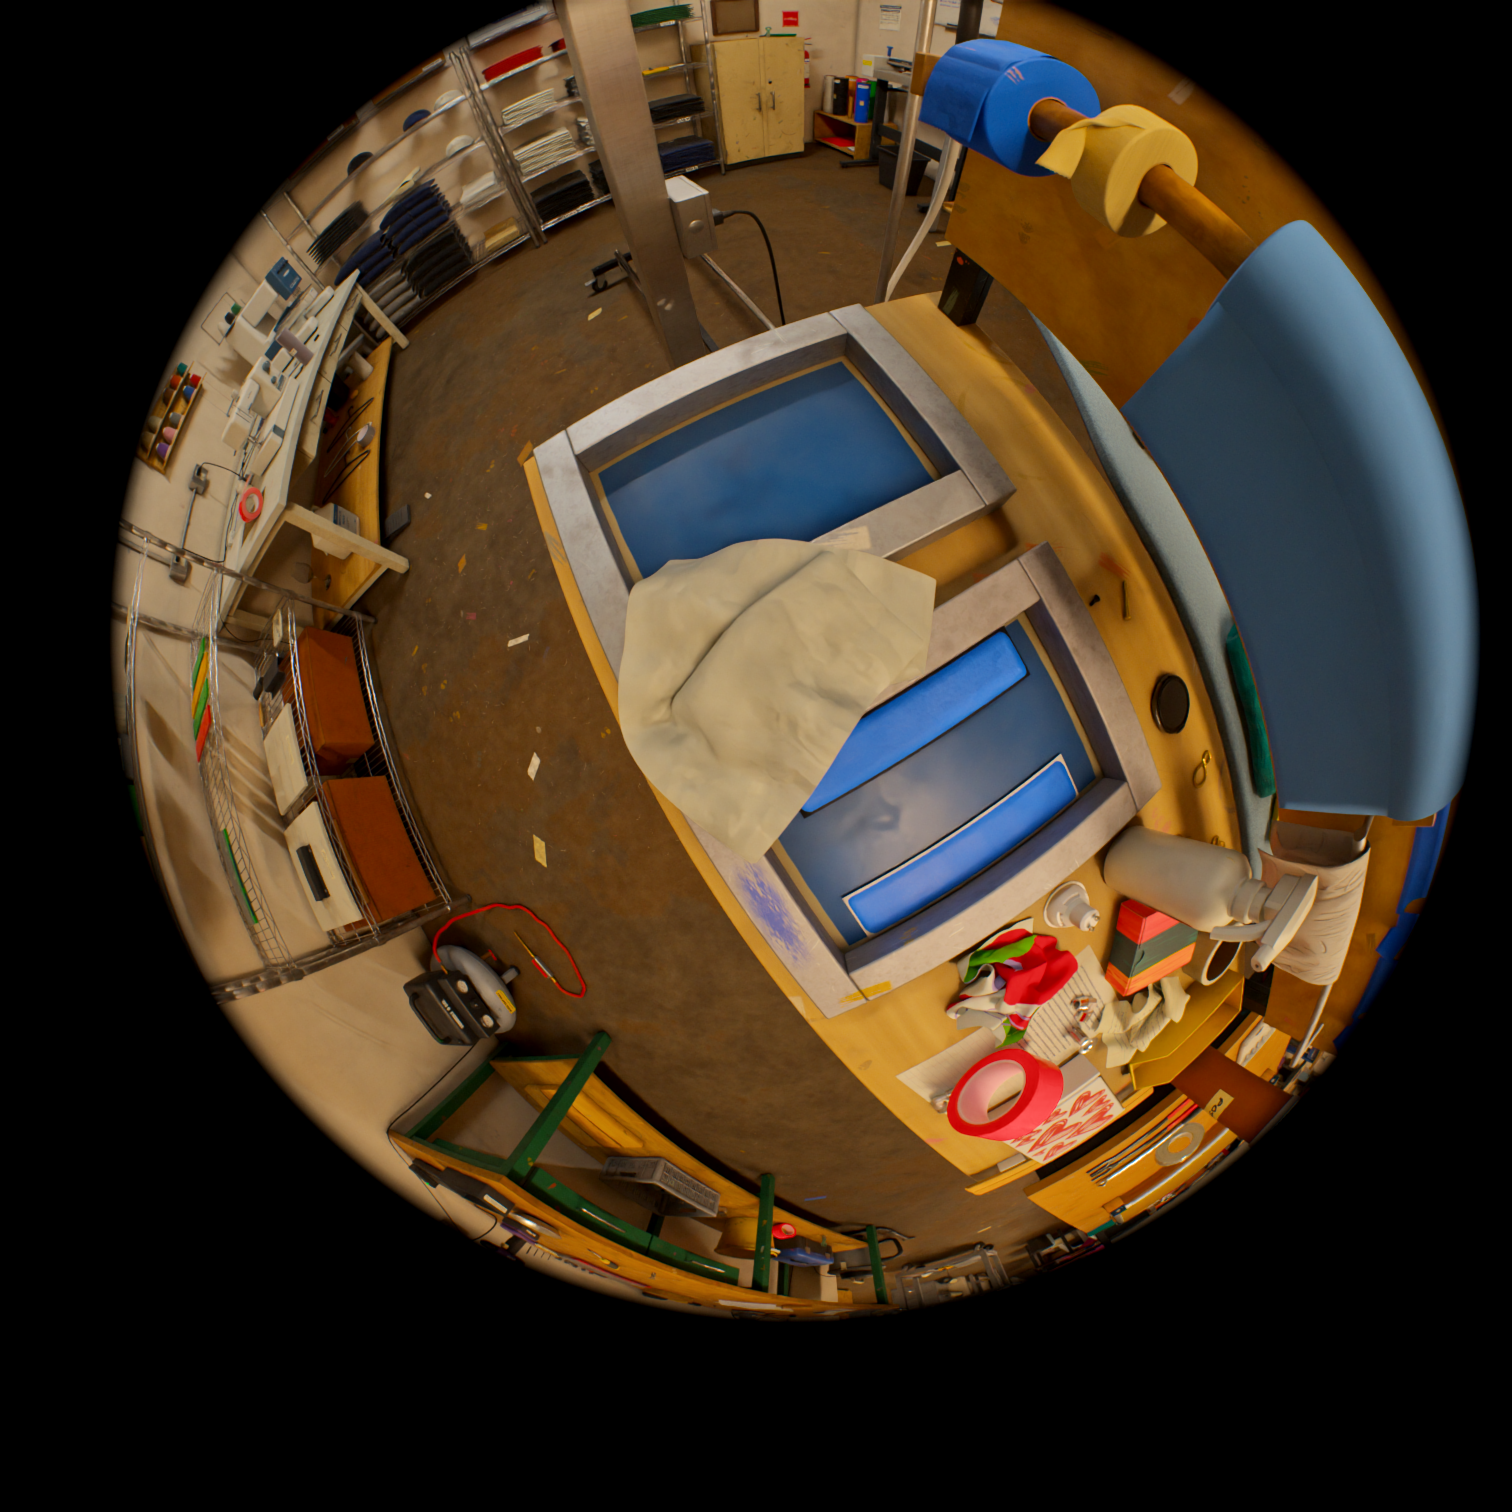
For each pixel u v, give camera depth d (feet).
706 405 1.284
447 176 2.895
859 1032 1.006
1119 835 1.073
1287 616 0.388
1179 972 0.966
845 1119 3.218
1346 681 0.272
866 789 1.136
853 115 4.949
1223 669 1.239
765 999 3.604
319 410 2.607
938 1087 0.943
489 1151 1.396
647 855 3.868
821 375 1.334
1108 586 1.220
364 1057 1.182
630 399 1.190
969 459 1.149
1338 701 0.293
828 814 1.126
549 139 3.110
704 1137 3.121
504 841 3.857
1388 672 0.172
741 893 0.977
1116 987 0.898
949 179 1.578
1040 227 0.739
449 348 5.023
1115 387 0.922
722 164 5.416
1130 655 1.185
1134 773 1.006
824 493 1.263
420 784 3.932
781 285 4.960
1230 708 1.213
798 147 5.525
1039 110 0.260
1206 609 1.278
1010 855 1.086
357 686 3.591
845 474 1.273
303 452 2.390
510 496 4.470
